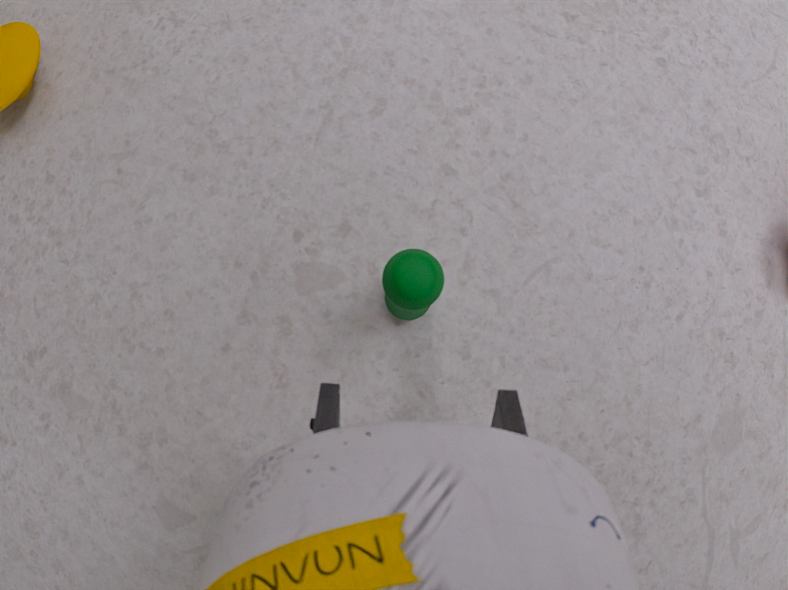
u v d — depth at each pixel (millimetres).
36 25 249
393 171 237
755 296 229
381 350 229
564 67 242
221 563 85
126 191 237
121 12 248
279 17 246
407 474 89
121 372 228
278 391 227
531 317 229
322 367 228
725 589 214
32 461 224
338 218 235
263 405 227
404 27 244
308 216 235
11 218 237
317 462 95
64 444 225
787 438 221
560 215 234
